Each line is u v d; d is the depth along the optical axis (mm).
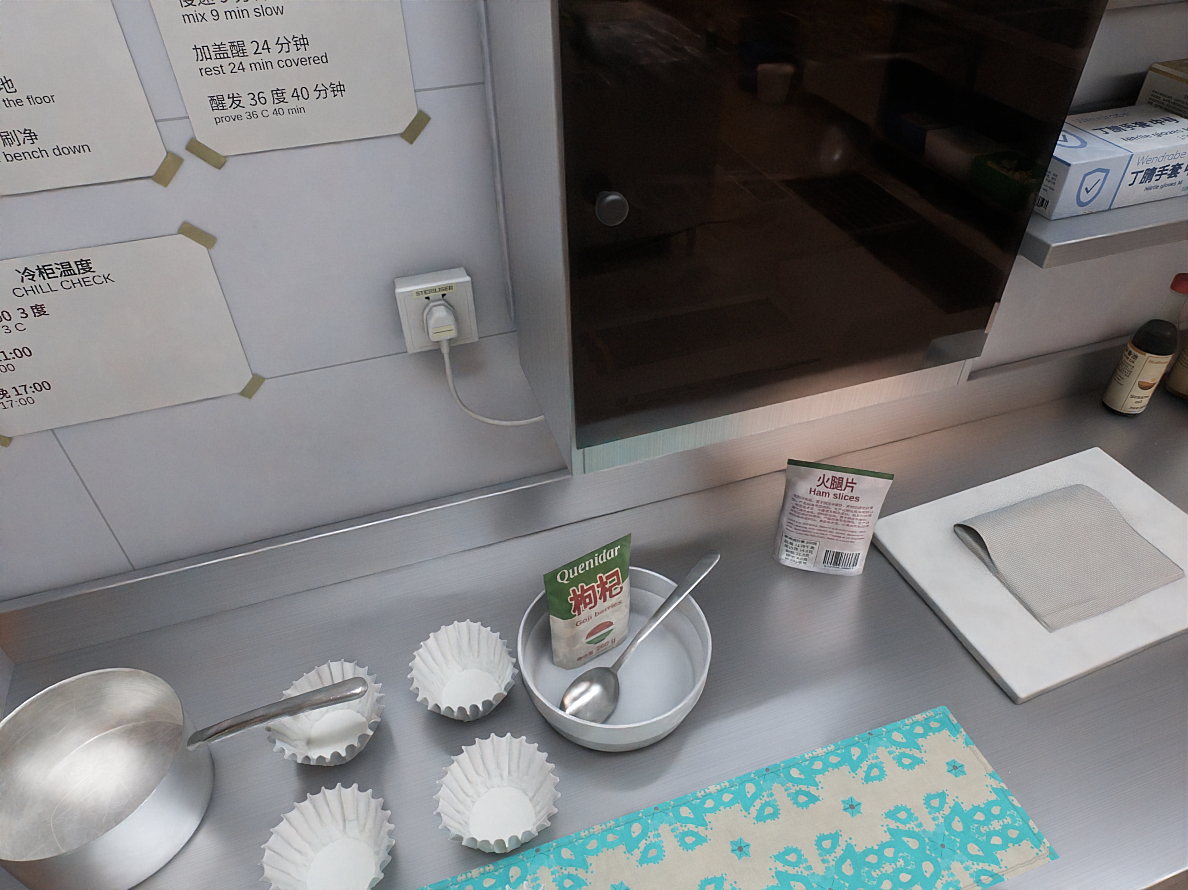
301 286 898
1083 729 985
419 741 983
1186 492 1290
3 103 706
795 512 1106
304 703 873
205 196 808
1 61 687
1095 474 1294
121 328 861
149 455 967
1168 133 927
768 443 1286
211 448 989
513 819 910
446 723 1001
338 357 968
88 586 1042
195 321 882
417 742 982
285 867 841
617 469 1211
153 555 1060
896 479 1320
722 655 1070
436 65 802
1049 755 961
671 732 988
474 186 891
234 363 927
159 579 1060
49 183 755
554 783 878
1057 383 1438
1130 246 908
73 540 1006
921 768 949
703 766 955
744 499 1289
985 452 1367
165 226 813
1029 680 1014
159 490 1002
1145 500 1249
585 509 1243
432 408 1059
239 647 1088
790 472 1082
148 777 947
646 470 1233
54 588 1042
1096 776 941
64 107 722
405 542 1163
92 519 997
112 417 922
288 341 934
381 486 1112
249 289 881
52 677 1056
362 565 1163
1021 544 1162
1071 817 905
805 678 1043
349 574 1166
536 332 873
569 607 969
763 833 895
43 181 752
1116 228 894
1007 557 1151
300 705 872
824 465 1062
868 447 1377
